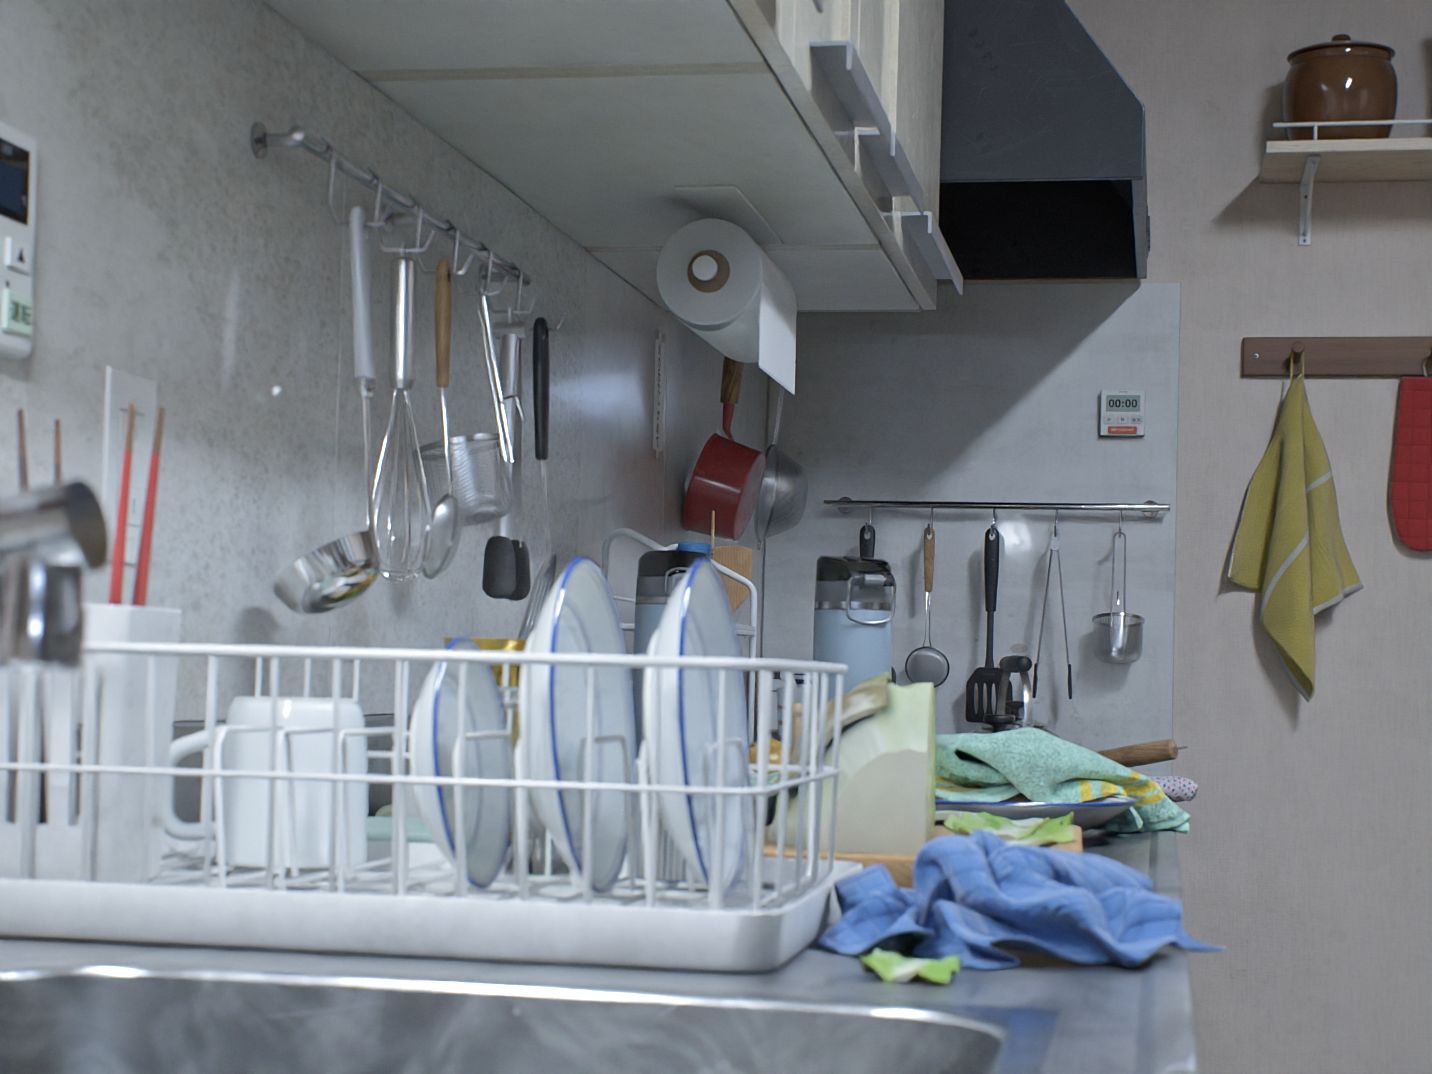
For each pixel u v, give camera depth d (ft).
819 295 9.463
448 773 3.834
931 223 8.404
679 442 10.288
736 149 6.881
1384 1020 11.805
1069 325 12.264
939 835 5.298
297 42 5.707
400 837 3.670
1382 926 11.829
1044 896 3.613
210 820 3.578
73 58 4.554
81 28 4.586
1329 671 11.941
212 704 3.581
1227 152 12.172
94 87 4.643
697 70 5.997
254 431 5.473
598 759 3.973
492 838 3.931
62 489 1.979
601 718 3.995
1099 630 11.889
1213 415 12.115
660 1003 3.153
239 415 5.384
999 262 12.231
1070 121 9.779
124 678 3.680
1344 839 11.885
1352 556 11.949
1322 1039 11.855
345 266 6.059
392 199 6.019
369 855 4.529
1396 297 11.976
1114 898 3.723
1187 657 12.075
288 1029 3.247
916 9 8.807
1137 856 5.960
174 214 5.019
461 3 5.457
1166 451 12.137
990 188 12.260
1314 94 11.533
